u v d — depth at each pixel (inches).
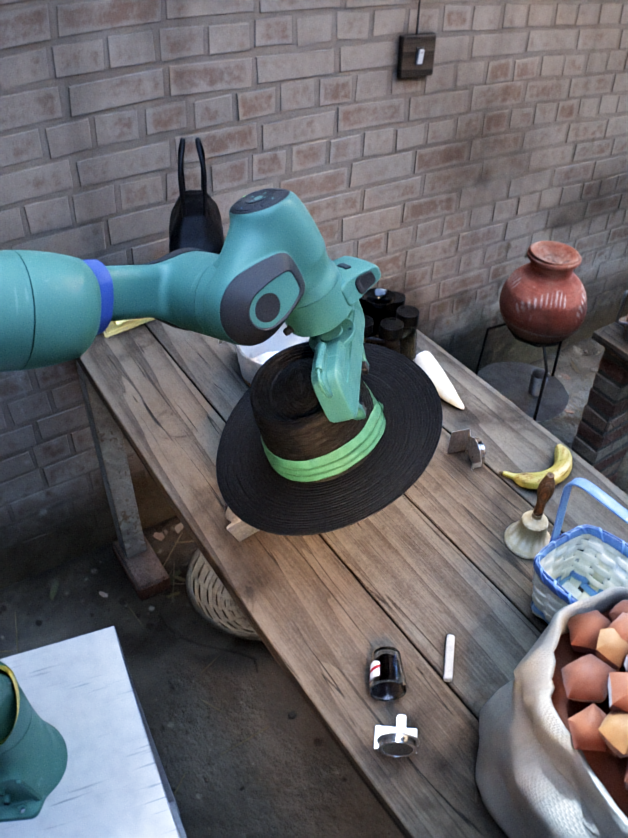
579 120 98.31
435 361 58.54
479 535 47.03
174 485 49.68
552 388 109.70
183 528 97.69
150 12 58.73
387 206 88.13
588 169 105.88
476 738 36.35
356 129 78.71
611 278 128.23
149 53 60.97
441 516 48.23
